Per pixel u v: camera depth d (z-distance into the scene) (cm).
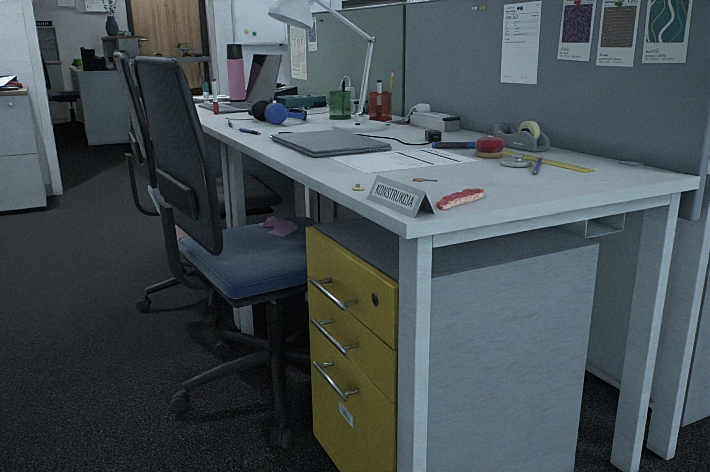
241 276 152.0
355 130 191.4
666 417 149.8
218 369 177.8
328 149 151.9
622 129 141.6
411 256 102.4
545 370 132.6
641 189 118.6
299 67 312.4
